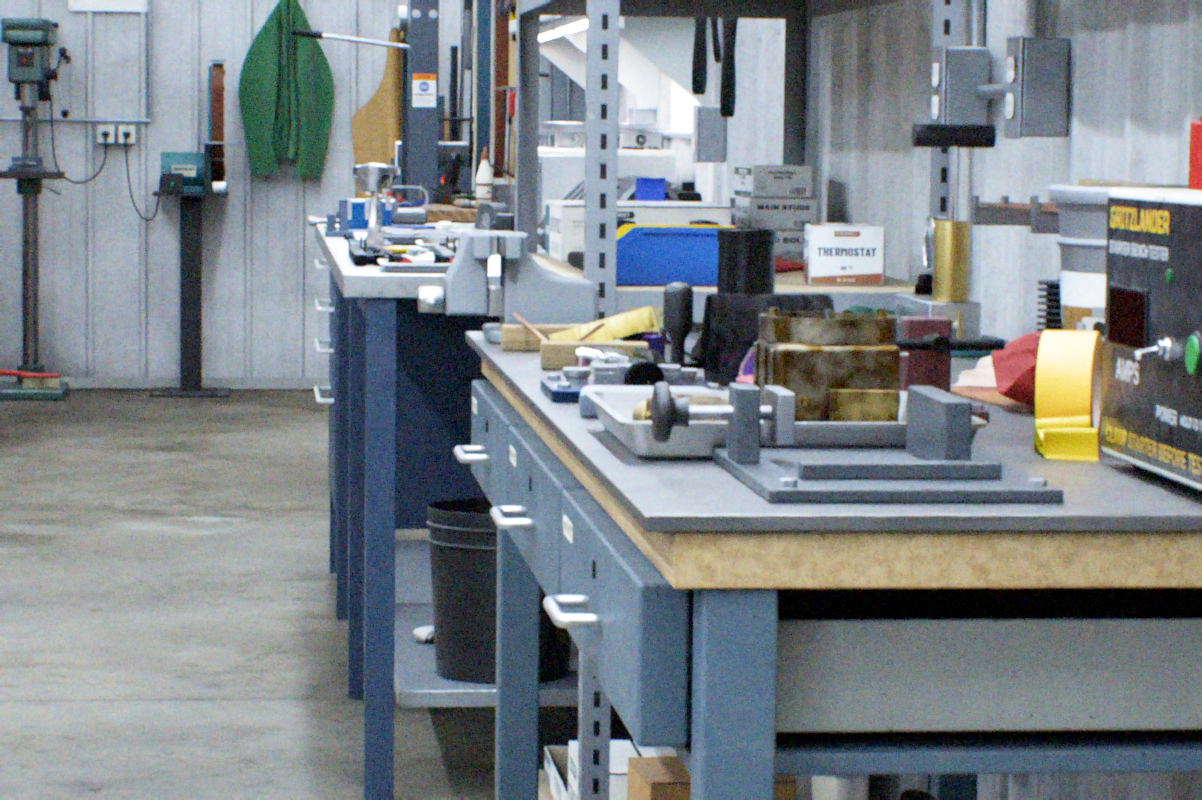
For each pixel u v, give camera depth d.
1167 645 2.251
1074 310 2.688
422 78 11.946
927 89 4.565
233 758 6.091
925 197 4.578
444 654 5.795
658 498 2.222
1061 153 3.812
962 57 4.094
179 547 9.117
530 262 3.824
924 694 2.237
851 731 2.235
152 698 6.717
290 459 11.556
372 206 6.331
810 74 5.420
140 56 14.417
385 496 5.589
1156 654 2.251
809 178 5.181
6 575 8.512
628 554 2.347
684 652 2.208
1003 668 2.241
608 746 4.283
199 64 14.452
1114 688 2.250
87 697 6.719
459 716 6.554
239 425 12.839
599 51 4.199
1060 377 2.568
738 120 6.379
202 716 6.519
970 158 4.288
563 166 6.905
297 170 14.388
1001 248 4.119
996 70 4.112
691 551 2.142
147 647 7.370
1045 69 3.690
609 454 2.518
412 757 6.122
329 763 6.054
